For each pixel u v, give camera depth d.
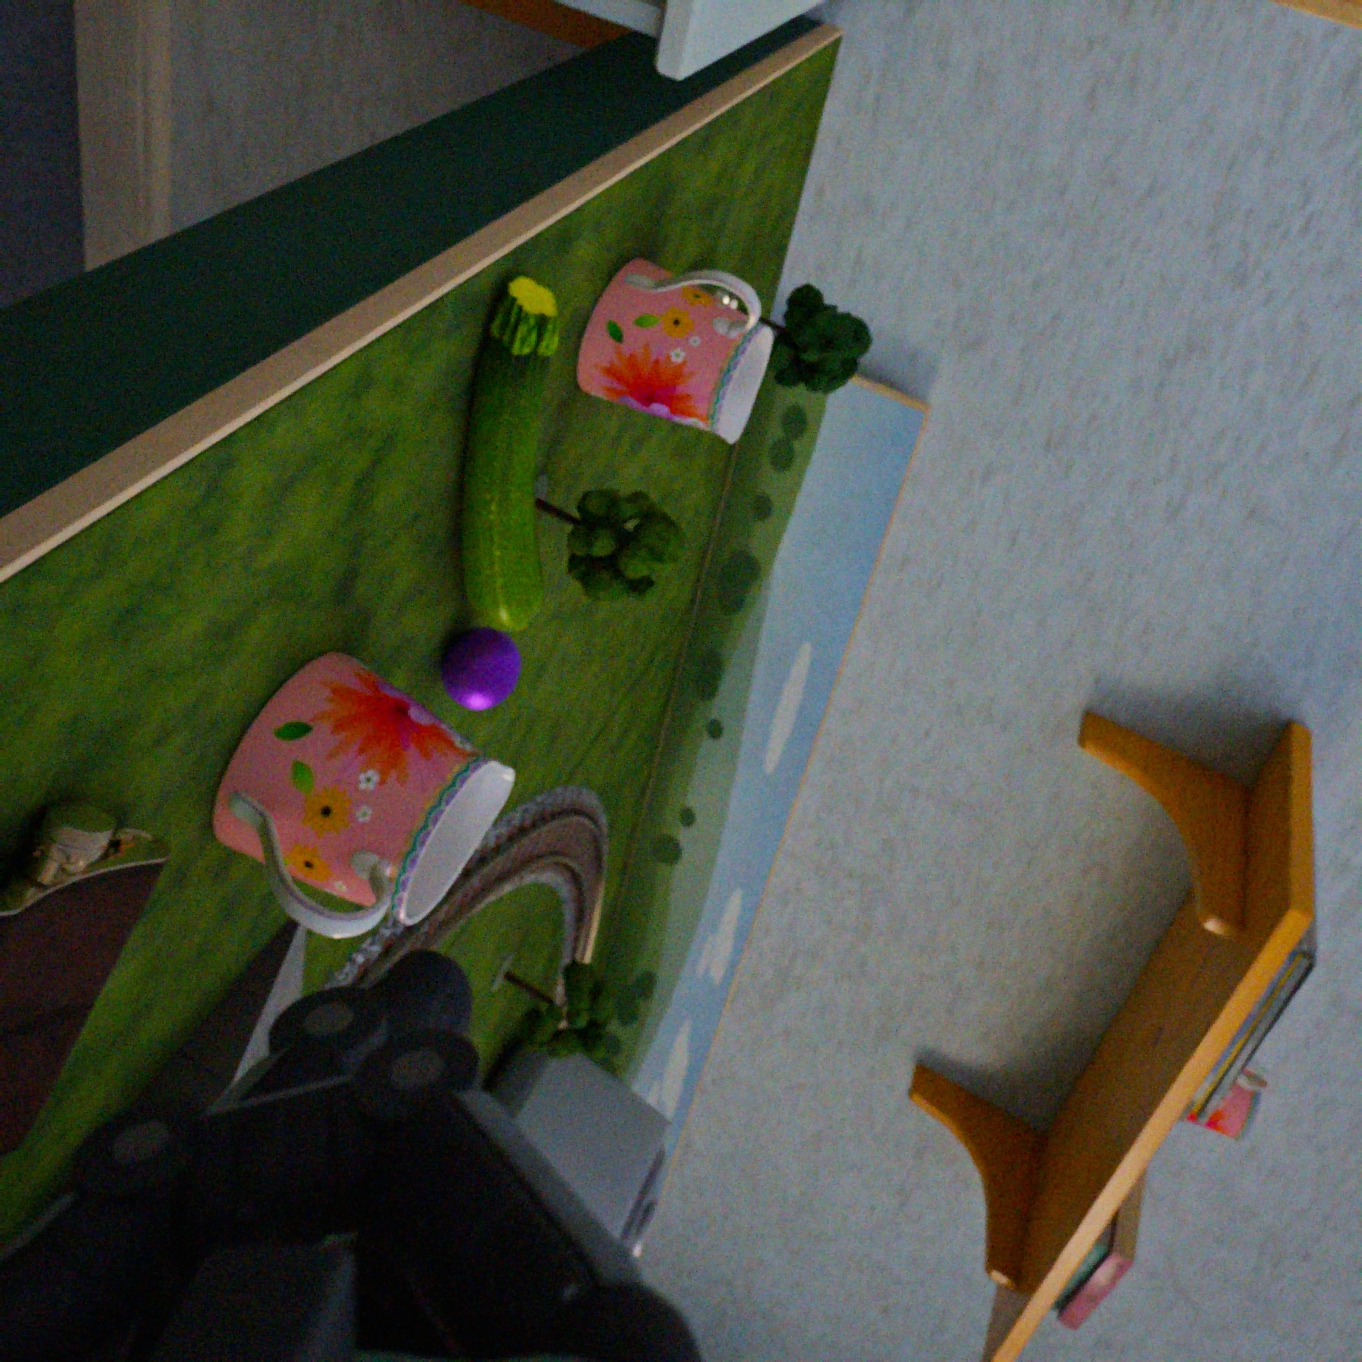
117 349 0.440
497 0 1.009
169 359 0.442
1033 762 1.199
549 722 0.913
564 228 0.614
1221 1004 0.962
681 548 0.674
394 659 0.613
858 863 1.341
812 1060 1.492
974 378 1.072
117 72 1.321
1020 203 0.999
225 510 0.433
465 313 0.548
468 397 0.582
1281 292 0.944
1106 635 1.115
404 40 1.178
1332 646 1.033
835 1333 1.683
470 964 0.953
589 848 1.183
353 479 0.509
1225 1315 1.374
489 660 0.654
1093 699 1.145
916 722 1.238
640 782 1.327
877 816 1.305
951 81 0.984
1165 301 0.981
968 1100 1.394
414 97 1.198
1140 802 1.167
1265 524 1.017
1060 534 1.095
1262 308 0.954
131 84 1.320
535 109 0.708
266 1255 0.113
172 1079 0.538
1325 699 1.053
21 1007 0.389
